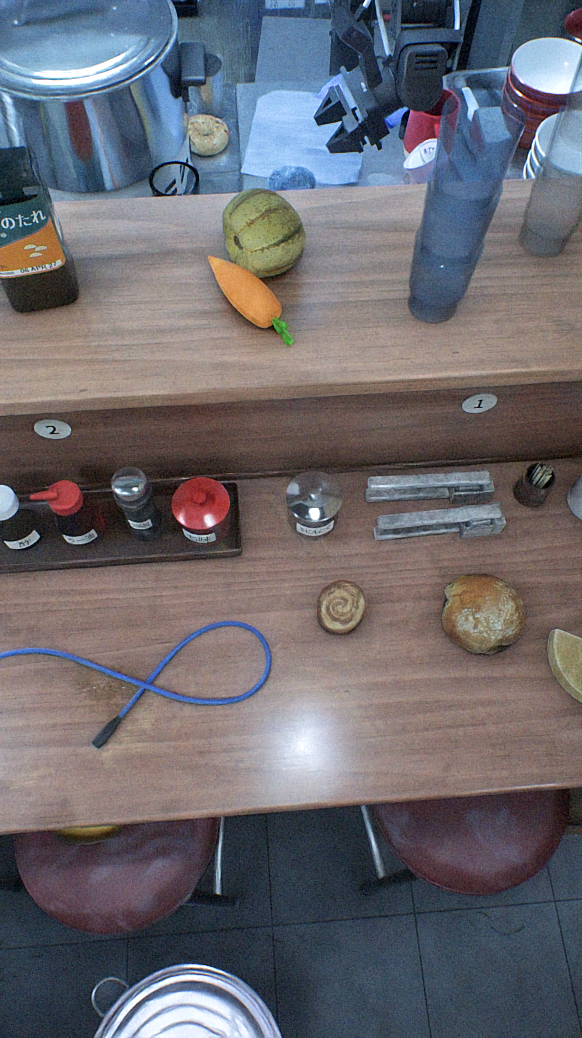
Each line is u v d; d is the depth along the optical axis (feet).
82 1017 4.592
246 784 2.669
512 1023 4.591
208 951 4.750
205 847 3.418
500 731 2.754
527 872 3.378
